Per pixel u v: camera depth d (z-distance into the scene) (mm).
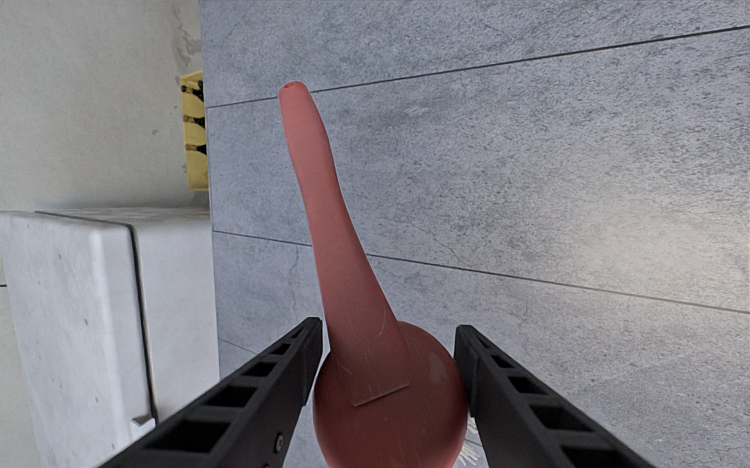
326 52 347
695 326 228
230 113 436
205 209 901
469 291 306
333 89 349
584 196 250
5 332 857
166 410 588
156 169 1173
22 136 852
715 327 222
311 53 357
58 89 908
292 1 360
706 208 216
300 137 156
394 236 337
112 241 480
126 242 498
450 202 303
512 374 61
